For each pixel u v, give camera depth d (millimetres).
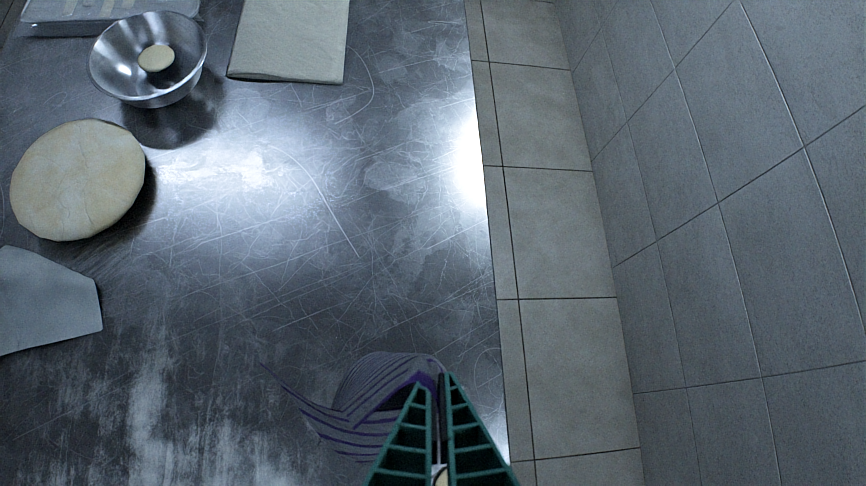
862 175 751
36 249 547
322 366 559
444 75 750
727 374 1092
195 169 623
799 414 874
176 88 588
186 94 634
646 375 1435
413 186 667
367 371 335
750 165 1030
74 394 498
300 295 586
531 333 1527
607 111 1687
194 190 612
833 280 814
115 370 516
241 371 541
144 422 502
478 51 1934
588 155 1830
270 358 553
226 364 541
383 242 629
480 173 693
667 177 1347
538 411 1439
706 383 1165
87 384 505
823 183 836
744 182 1050
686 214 1264
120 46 630
